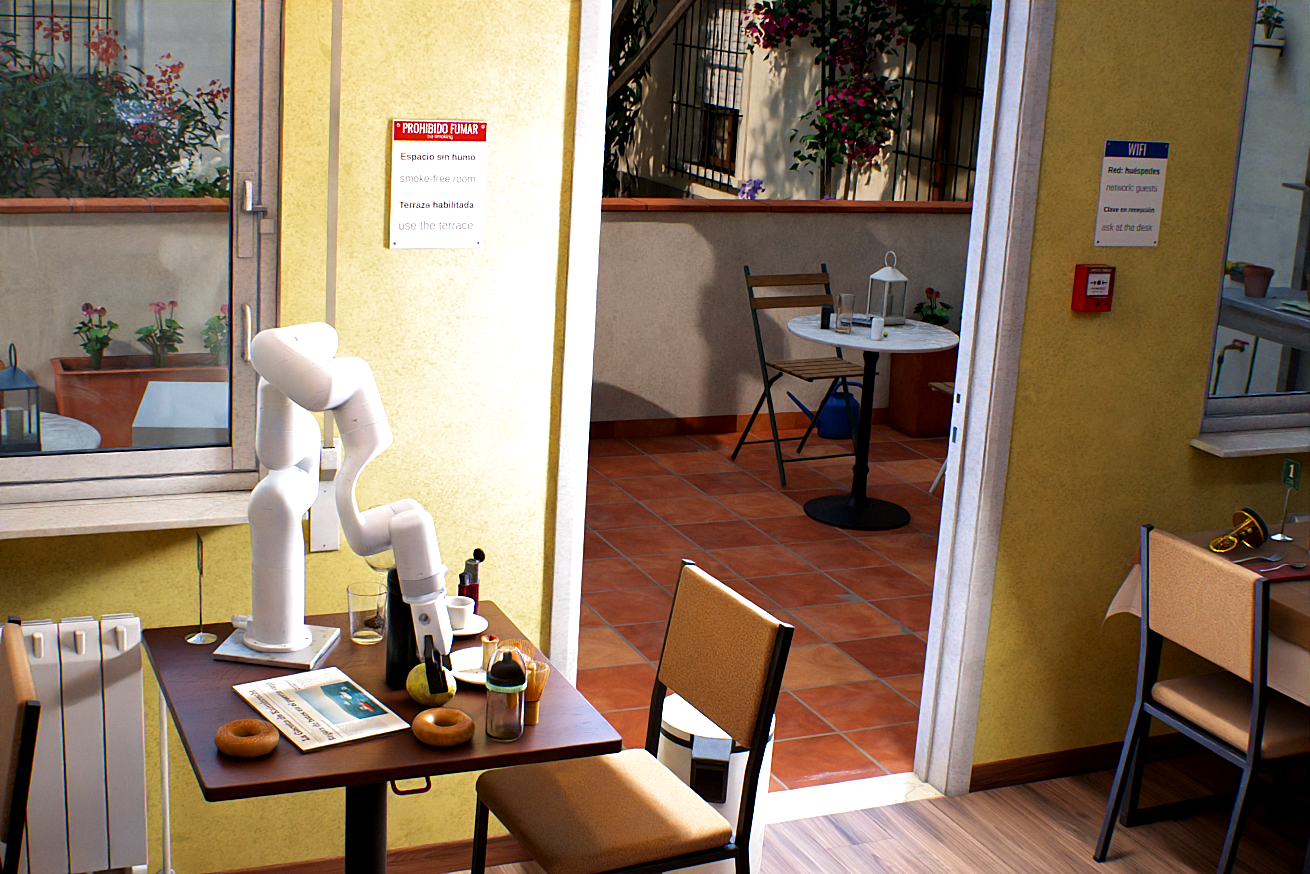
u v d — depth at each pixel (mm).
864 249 8102
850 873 4112
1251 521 4173
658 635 5537
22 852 3464
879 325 6546
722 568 6203
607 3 3627
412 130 3537
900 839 4291
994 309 4239
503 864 4054
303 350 3035
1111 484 4503
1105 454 4470
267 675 3134
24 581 3454
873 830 4331
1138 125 4255
